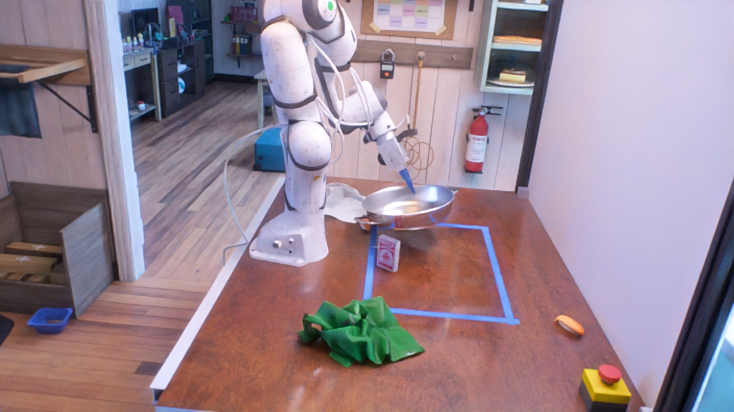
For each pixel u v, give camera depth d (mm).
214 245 3376
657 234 1093
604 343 1265
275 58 1313
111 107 2570
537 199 1966
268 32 1304
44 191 2759
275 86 1351
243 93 7466
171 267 3100
